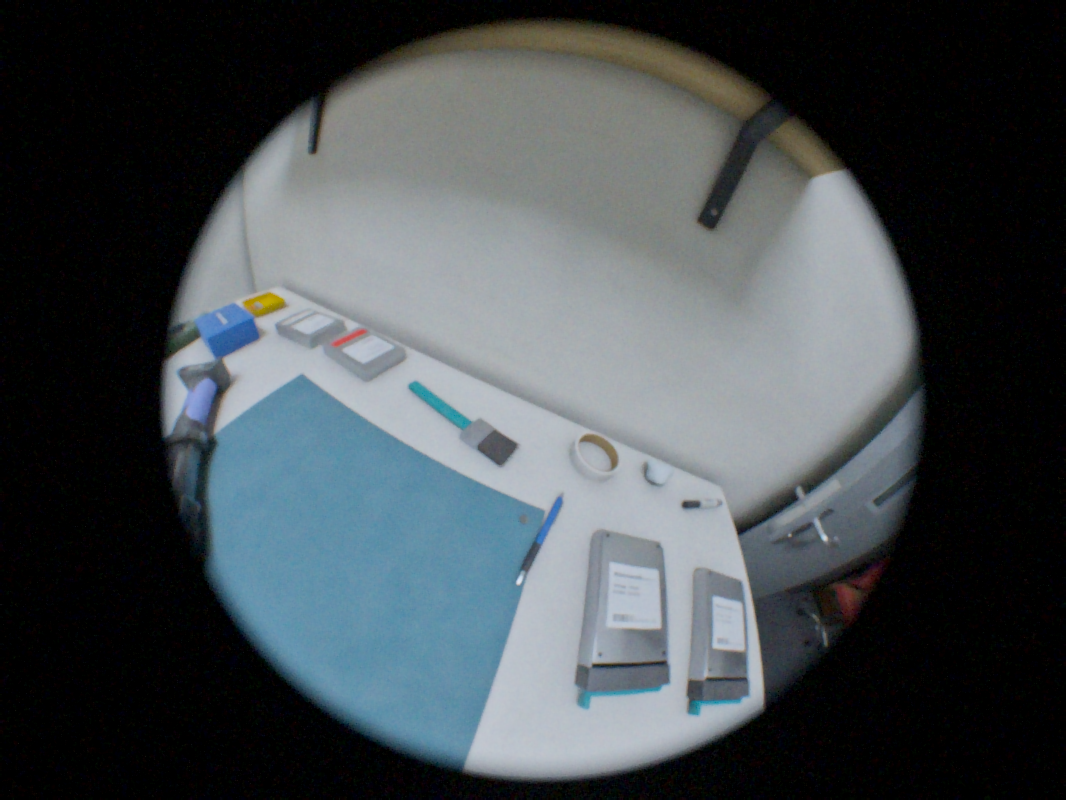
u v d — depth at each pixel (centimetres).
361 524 18.0
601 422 45.0
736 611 18.8
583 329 35.4
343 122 17.3
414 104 16.8
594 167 21.2
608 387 40.2
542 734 8.1
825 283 18.3
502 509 26.0
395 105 16.5
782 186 14.1
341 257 36.1
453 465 28.4
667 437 43.0
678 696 11.4
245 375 21.0
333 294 42.5
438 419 33.1
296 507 15.3
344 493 19.3
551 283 32.3
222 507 9.7
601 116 16.5
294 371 26.9
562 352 38.6
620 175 21.1
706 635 16.1
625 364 36.9
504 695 10.7
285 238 34.6
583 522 28.4
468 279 34.7
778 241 18.7
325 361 31.6
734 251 22.2
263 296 34.3
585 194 23.8
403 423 30.0
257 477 14.4
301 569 11.7
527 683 12.0
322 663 6.9
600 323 34.1
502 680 11.8
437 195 26.9
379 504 20.4
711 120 12.7
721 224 20.8
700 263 24.9
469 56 11.5
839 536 28.3
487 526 23.7
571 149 20.3
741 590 21.7
